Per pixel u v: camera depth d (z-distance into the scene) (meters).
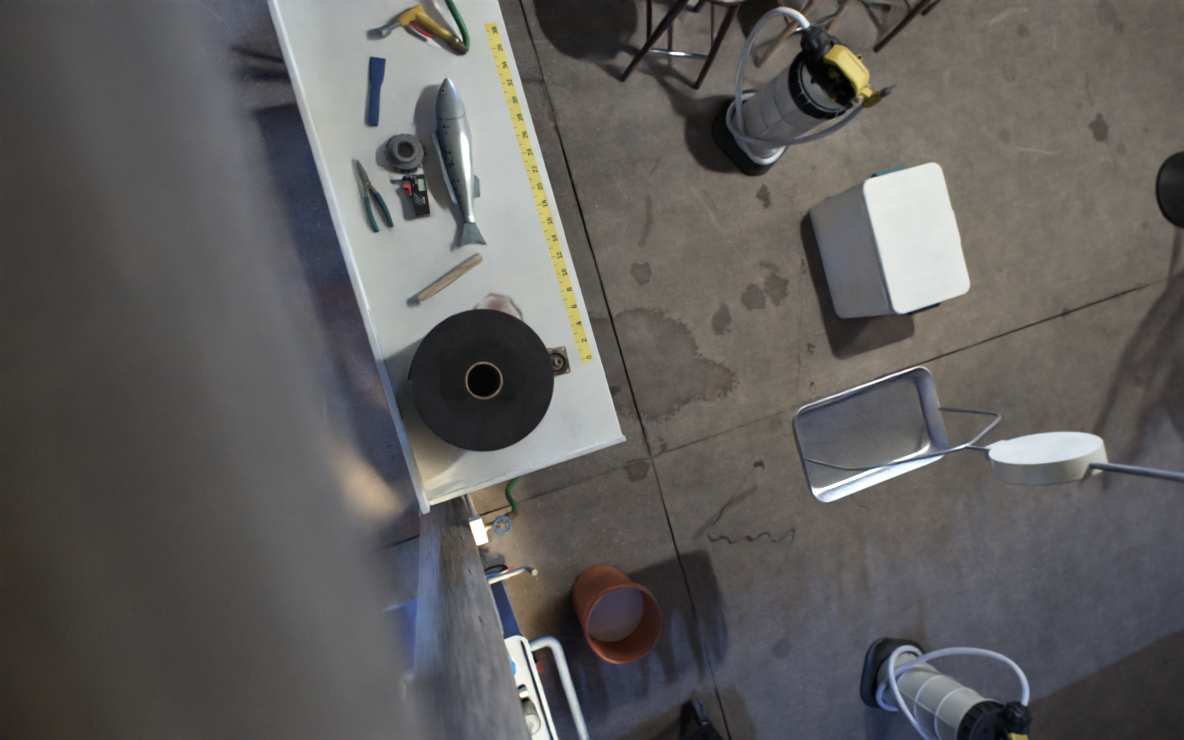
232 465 0.123
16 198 0.105
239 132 0.159
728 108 2.933
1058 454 1.386
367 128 1.815
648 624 2.675
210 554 0.117
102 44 0.120
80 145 0.113
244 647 0.119
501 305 1.898
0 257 0.103
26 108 0.108
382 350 1.825
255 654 0.120
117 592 0.106
